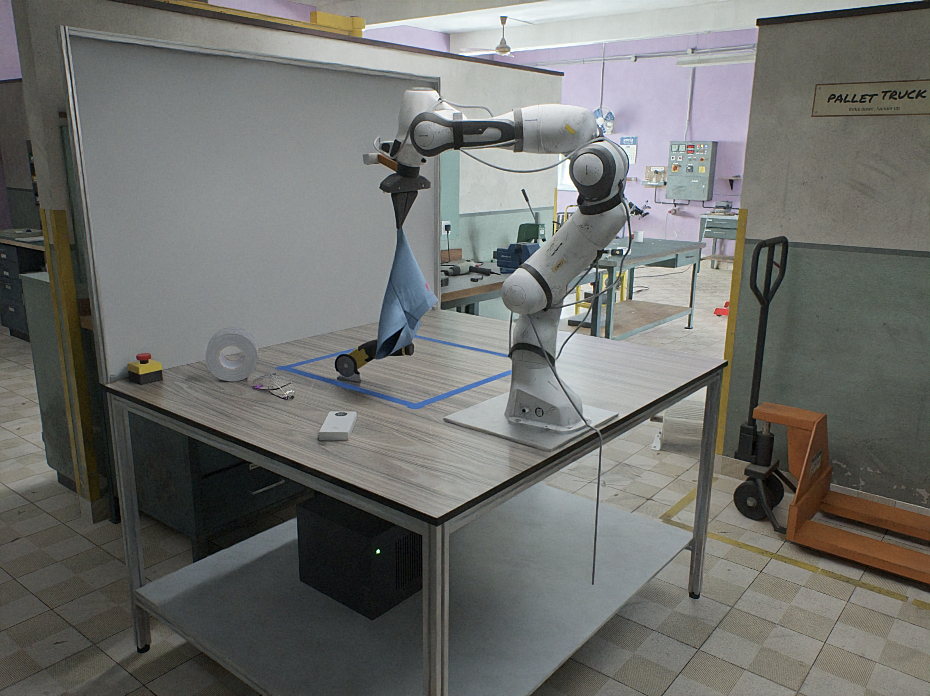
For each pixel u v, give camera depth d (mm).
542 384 1845
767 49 3284
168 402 2028
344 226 2808
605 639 2485
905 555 2877
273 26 3488
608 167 1607
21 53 2805
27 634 2487
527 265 1765
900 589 2805
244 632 2127
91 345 3049
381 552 2162
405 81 2929
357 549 2163
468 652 2051
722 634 2521
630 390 2179
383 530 2161
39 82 2780
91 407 3128
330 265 2787
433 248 3219
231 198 2418
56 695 2212
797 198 3320
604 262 5600
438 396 2103
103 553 2983
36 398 4826
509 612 2231
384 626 2159
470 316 3155
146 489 2991
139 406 2084
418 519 1448
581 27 10231
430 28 11142
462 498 1480
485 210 4978
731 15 9006
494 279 4041
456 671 1975
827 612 2654
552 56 11853
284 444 1744
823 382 3399
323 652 2045
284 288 2641
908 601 2730
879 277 3179
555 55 11817
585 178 1619
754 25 8894
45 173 2875
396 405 2024
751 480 3320
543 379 1849
